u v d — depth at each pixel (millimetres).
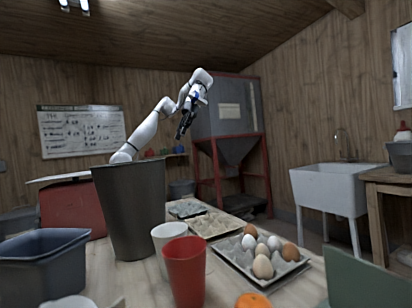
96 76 2504
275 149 2783
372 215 1338
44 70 2266
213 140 2453
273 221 2777
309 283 423
